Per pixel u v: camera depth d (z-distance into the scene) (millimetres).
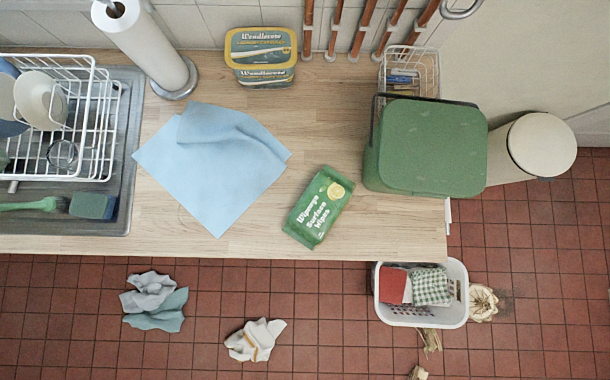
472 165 481
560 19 610
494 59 765
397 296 1346
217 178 682
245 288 1518
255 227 666
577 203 1579
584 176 1602
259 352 1421
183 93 703
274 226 666
